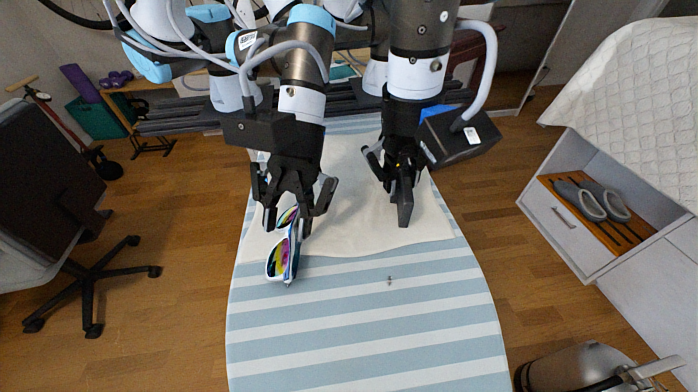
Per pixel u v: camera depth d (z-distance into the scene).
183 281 1.283
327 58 0.316
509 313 1.131
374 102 0.631
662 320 0.929
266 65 0.336
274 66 0.332
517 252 1.349
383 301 0.315
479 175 1.797
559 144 1.258
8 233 0.713
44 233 0.806
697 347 0.844
